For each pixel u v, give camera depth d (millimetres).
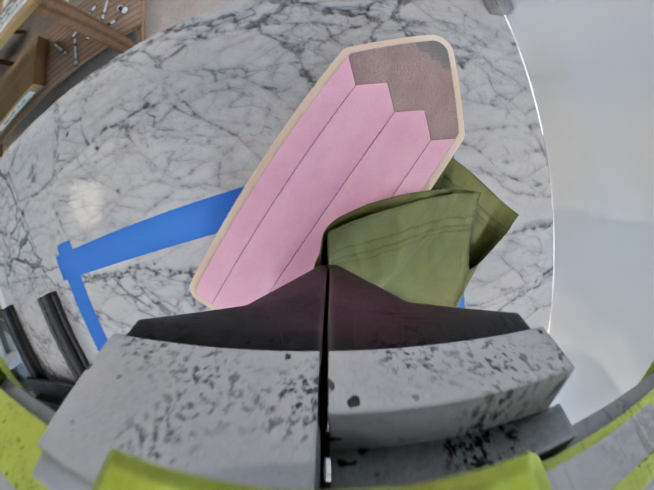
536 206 188
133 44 678
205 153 178
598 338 141
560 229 183
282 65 166
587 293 156
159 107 169
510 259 197
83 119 167
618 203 113
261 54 164
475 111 173
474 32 159
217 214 186
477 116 174
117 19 692
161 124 172
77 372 197
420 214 131
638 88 68
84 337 210
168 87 166
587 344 154
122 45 622
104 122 169
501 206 181
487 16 155
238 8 154
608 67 84
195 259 193
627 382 100
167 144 175
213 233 189
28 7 188
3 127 707
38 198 179
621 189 108
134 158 176
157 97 167
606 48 78
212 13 154
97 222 186
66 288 198
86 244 189
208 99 170
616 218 117
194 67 164
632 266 106
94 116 167
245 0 153
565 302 186
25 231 185
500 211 181
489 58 164
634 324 102
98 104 165
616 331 121
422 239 145
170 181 181
